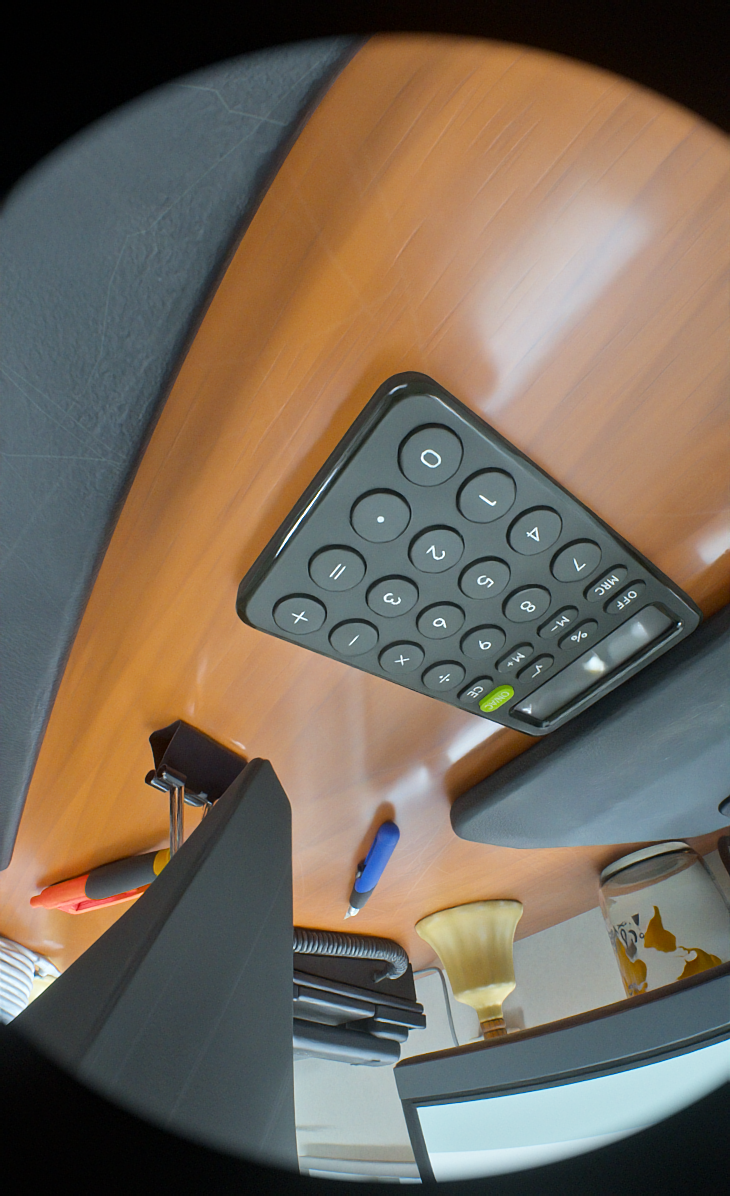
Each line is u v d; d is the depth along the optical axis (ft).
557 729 0.569
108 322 0.197
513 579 0.398
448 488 0.333
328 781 0.624
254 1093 0.193
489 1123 0.650
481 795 0.647
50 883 0.753
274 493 0.346
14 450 0.228
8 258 0.173
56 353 0.202
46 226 0.169
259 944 0.224
